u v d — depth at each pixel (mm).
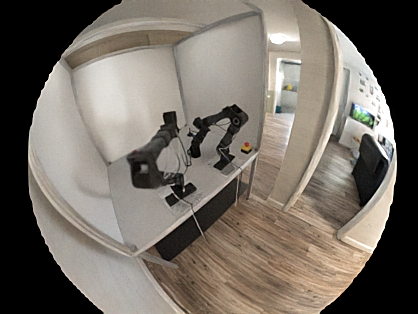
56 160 219
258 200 1411
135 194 717
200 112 1321
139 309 271
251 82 742
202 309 554
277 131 2895
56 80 175
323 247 770
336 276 431
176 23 510
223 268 860
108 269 391
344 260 521
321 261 665
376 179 615
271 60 2809
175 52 1027
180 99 1393
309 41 353
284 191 1119
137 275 615
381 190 309
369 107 1203
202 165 898
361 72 858
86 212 304
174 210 601
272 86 3322
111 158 1065
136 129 1165
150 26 733
